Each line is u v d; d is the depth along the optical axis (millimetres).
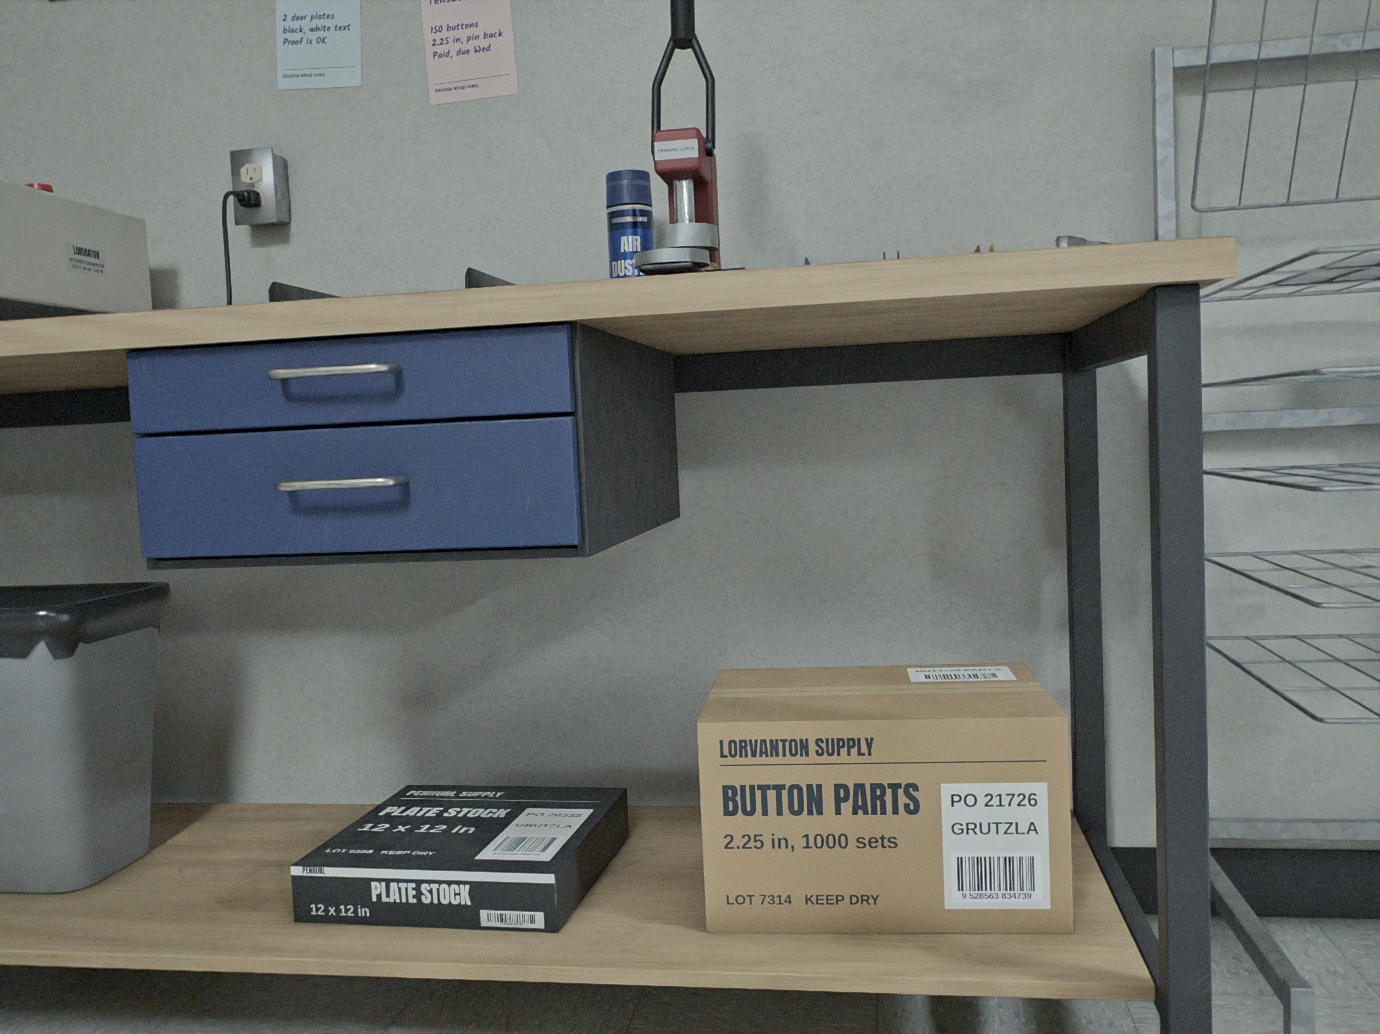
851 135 1747
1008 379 1737
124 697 1644
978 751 1303
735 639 1833
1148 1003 1493
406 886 1405
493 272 1852
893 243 1749
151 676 1704
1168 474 1100
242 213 1857
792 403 1791
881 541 1785
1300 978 1213
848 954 1282
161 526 1253
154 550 1257
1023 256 1076
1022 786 1300
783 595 1815
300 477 1223
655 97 1444
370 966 1321
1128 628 1735
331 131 1878
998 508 1753
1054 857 1302
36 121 1961
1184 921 1128
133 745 1668
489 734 1911
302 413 1218
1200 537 1100
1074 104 1693
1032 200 1712
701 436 1818
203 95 1909
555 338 1168
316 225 1894
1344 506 1674
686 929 1366
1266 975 1258
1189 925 1128
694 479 1824
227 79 1900
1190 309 1086
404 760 1938
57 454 2000
